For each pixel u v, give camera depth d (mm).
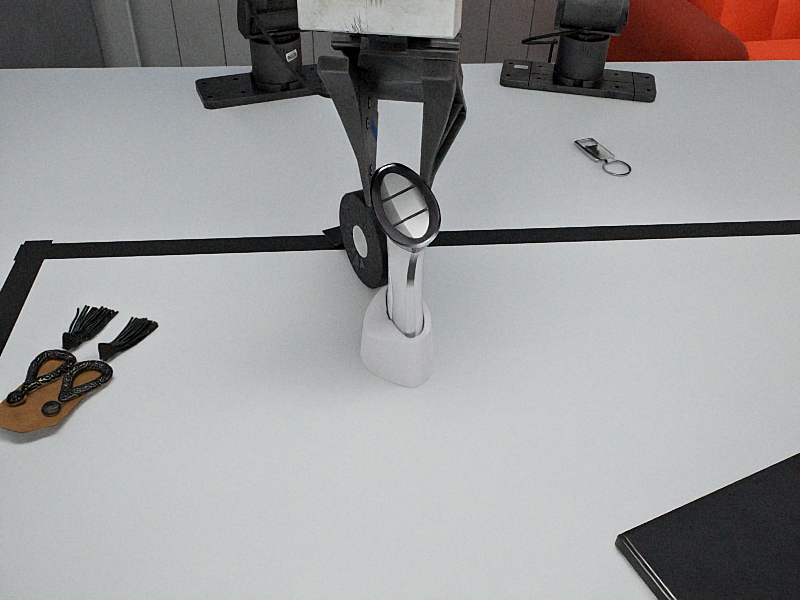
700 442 547
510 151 867
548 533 486
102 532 477
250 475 513
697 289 683
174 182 795
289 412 557
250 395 569
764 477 512
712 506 493
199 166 822
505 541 480
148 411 554
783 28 2188
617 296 672
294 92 952
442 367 598
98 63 2550
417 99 555
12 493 497
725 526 482
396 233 502
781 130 927
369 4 420
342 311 645
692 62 1081
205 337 616
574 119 934
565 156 862
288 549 472
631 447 541
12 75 983
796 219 776
